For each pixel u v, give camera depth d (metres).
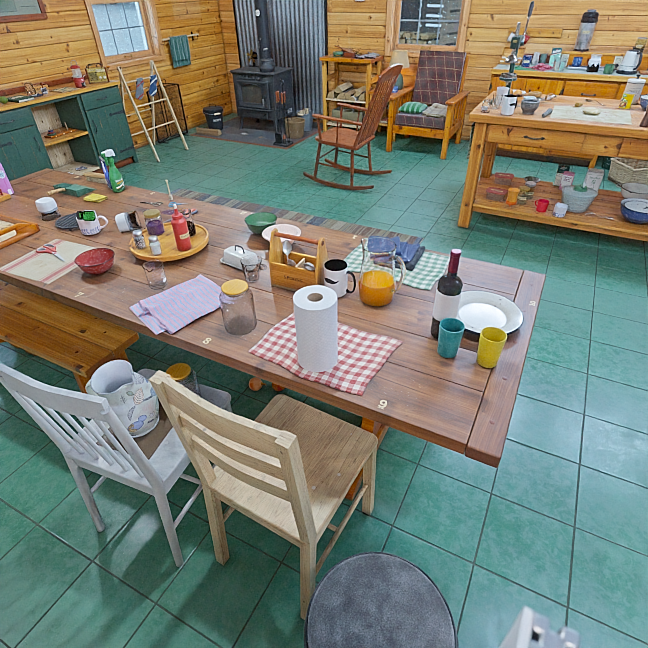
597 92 4.473
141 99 5.646
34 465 2.013
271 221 2.144
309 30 5.928
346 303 1.647
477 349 1.433
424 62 5.341
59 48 4.626
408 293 1.691
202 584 1.605
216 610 1.538
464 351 1.427
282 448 0.934
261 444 0.984
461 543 1.704
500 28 5.015
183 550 1.701
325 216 4.042
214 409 1.005
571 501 1.830
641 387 2.322
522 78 4.696
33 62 4.449
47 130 4.725
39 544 1.730
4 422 2.213
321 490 1.387
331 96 5.910
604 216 3.442
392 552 1.682
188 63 6.047
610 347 2.571
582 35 4.567
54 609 1.549
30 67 4.434
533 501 1.833
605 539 1.707
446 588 1.580
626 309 2.856
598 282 3.108
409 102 5.254
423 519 1.781
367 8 5.510
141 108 5.682
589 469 1.946
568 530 1.736
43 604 1.562
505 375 1.338
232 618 1.518
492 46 5.136
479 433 1.172
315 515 1.323
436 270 1.810
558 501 1.831
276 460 1.053
